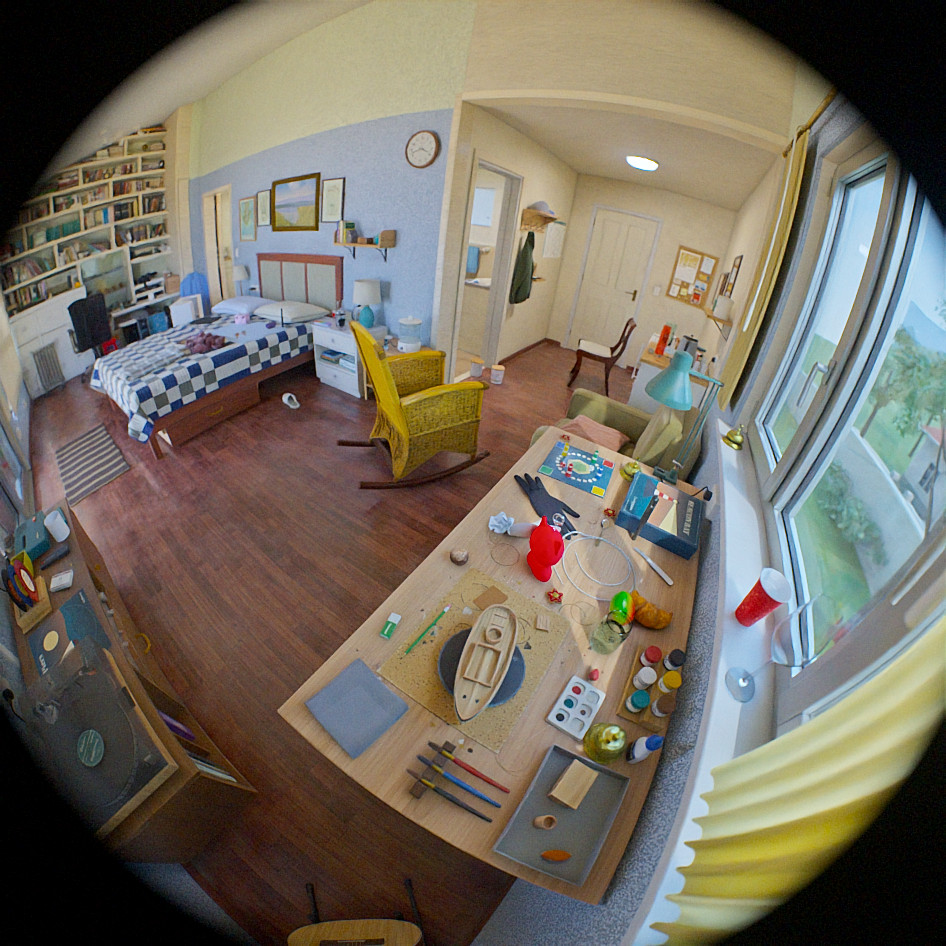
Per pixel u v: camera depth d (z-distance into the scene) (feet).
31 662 1.651
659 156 6.937
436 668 2.278
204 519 5.912
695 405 7.329
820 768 0.588
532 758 1.850
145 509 5.764
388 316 9.714
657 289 13.038
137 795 1.267
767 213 4.389
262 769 3.054
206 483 6.662
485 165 7.560
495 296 11.557
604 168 10.171
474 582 2.892
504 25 4.062
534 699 2.174
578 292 14.851
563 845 1.398
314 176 8.283
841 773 0.457
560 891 1.163
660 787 1.641
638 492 3.797
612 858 1.312
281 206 9.484
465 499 7.364
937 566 0.646
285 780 3.029
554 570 3.091
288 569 5.453
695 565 3.279
